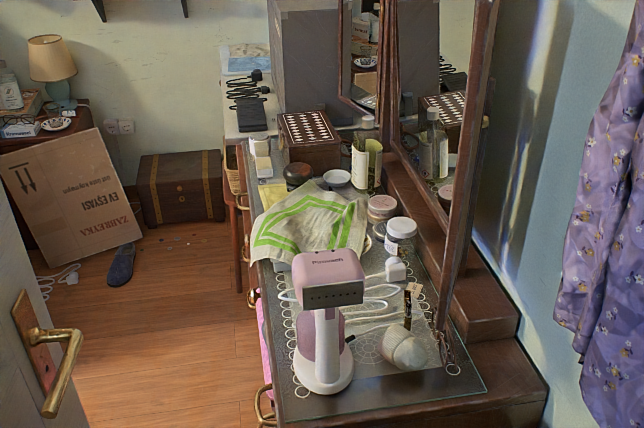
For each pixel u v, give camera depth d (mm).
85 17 2475
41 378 724
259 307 1613
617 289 654
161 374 2000
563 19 848
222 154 2934
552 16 876
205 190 2665
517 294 1085
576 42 823
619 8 726
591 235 716
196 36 2598
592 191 685
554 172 916
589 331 729
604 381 705
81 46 2536
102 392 1937
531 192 994
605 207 677
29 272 721
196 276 2444
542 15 903
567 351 931
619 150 627
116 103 2699
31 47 2345
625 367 670
